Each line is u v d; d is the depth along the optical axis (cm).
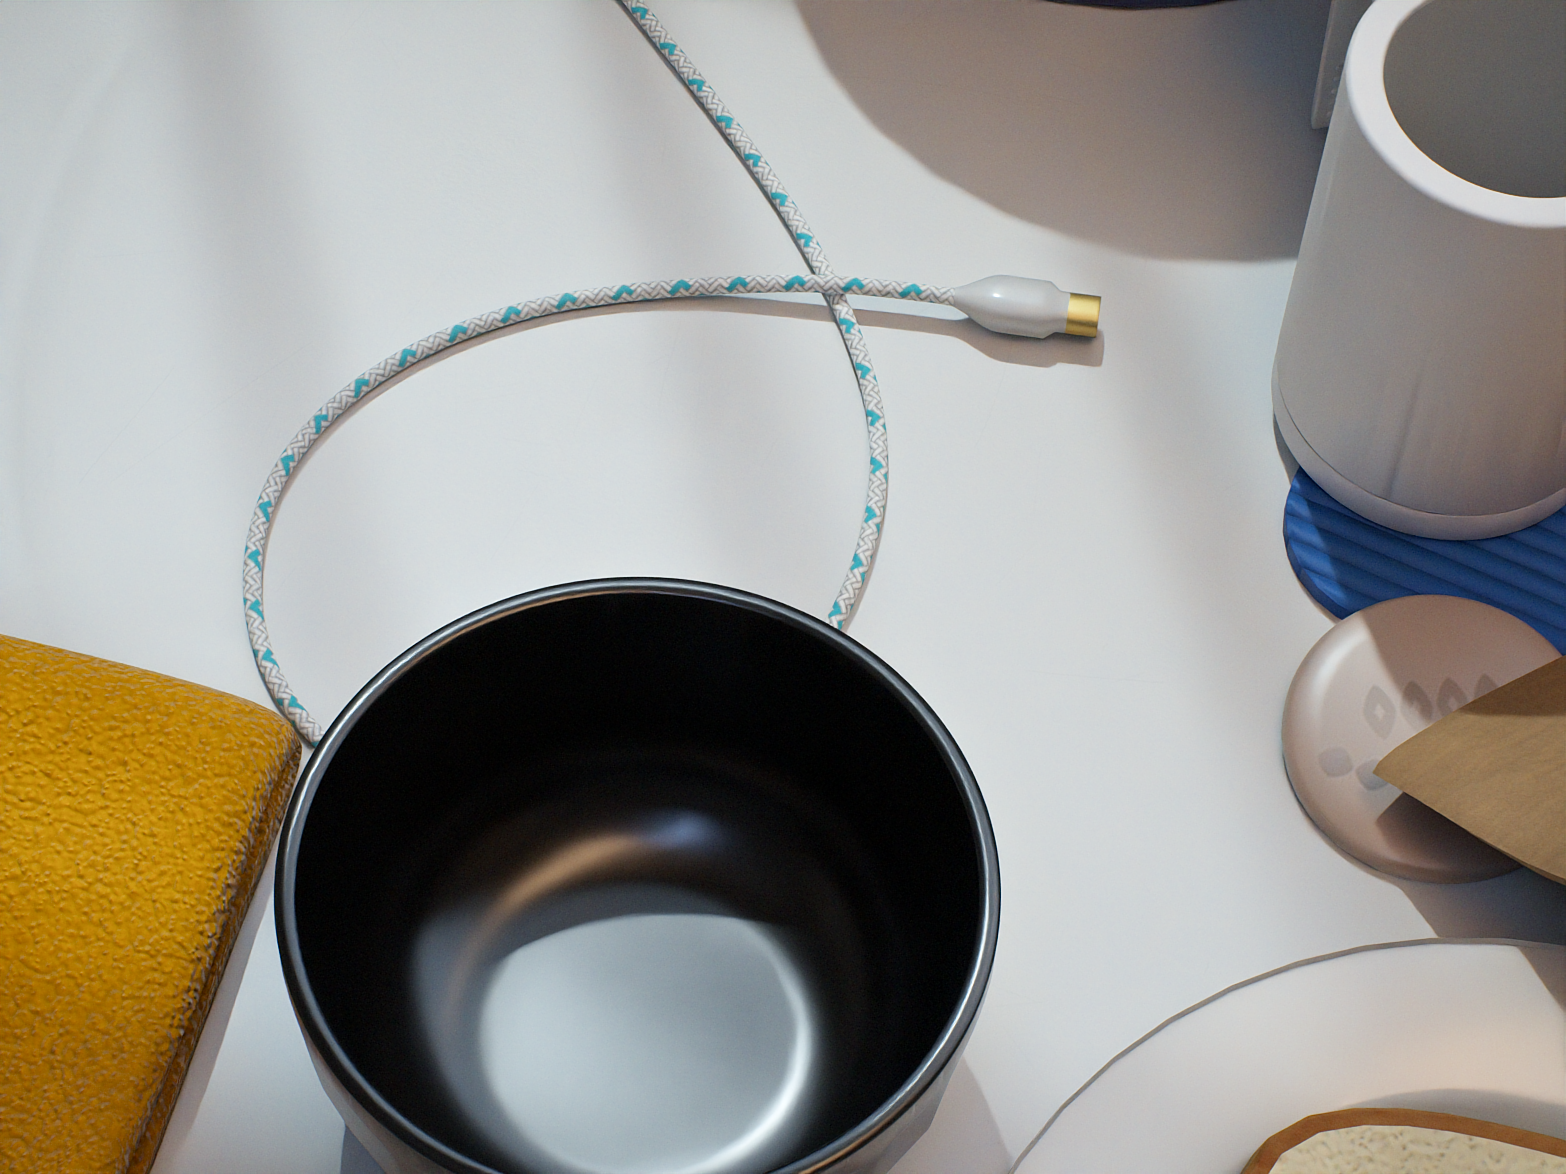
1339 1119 64.3
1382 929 68.8
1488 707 69.7
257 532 72.3
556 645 65.7
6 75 78.7
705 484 73.6
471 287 76.0
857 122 78.6
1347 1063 65.9
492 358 75.1
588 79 79.0
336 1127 66.2
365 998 65.3
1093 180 77.9
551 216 77.0
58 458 73.5
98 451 73.7
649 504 73.3
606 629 65.6
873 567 72.7
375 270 76.2
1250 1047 65.9
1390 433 70.8
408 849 66.5
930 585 72.5
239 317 75.5
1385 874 69.4
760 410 74.6
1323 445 72.5
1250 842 69.7
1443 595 71.7
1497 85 70.6
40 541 72.5
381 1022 65.5
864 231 77.1
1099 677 71.5
